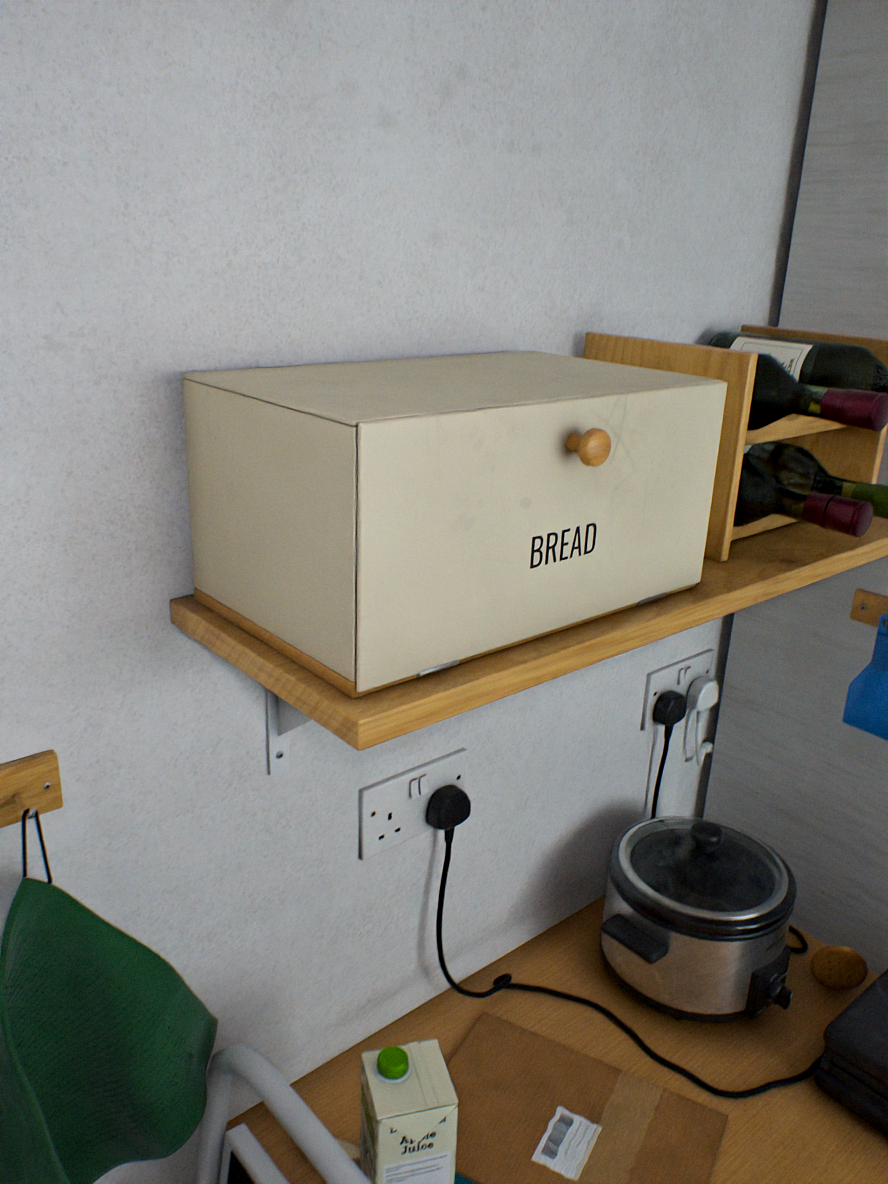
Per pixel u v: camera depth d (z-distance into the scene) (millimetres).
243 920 958
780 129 1155
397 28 786
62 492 717
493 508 666
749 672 1376
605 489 740
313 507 628
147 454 752
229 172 730
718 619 1391
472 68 845
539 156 923
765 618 1338
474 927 1217
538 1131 1018
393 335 872
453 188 869
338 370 776
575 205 972
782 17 1098
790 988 1239
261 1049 1028
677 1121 1041
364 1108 831
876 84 1090
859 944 1329
